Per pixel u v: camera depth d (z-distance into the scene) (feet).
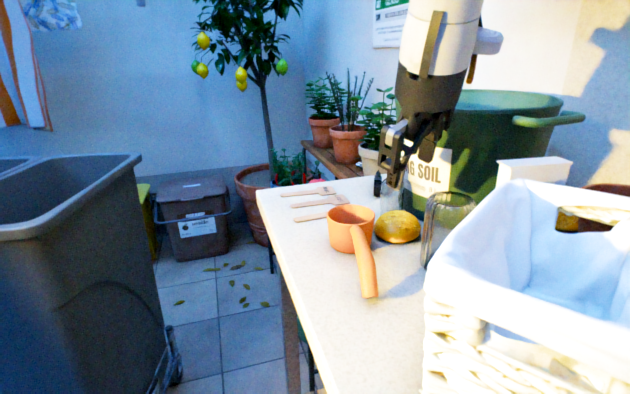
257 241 7.577
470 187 1.838
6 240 2.126
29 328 2.382
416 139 1.434
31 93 5.243
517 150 1.737
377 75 4.542
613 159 1.977
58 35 6.404
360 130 4.856
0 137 6.697
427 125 1.404
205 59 7.200
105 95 6.933
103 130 7.136
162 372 4.024
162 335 4.092
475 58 1.349
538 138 1.750
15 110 5.415
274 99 7.858
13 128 6.704
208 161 7.930
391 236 1.834
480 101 2.374
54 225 2.191
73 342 2.520
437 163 1.865
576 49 2.093
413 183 2.044
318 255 1.780
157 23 6.758
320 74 6.762
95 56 6.668
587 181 2.133
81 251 2.557
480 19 1.319
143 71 6.971
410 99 1.320
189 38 6.992
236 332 5.259
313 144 5.736
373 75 4.649
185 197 6.526
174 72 7.127
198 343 5.081
